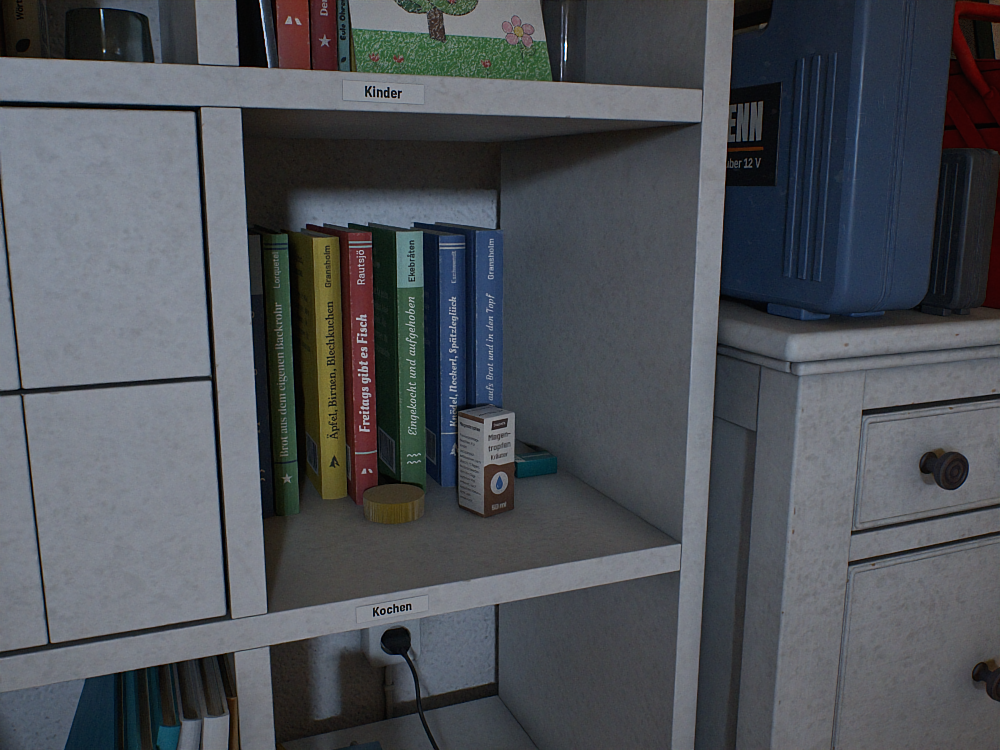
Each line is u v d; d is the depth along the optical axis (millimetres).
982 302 738
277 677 1103
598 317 847
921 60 652
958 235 718
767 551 729
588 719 931
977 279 731
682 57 692
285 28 600
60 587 566
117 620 583
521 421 1033
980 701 840
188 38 586
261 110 574
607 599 873
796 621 724
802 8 679
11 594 555
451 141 1057
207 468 587
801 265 699
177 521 586
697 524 747
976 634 819
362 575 682
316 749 1054
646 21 734
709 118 677
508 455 805
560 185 898
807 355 655
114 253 541
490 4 669
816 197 681
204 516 592
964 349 727
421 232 809
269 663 628
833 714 763
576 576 711
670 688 778
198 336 569
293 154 992
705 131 678
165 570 589
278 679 1104
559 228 907
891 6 632
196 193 552
